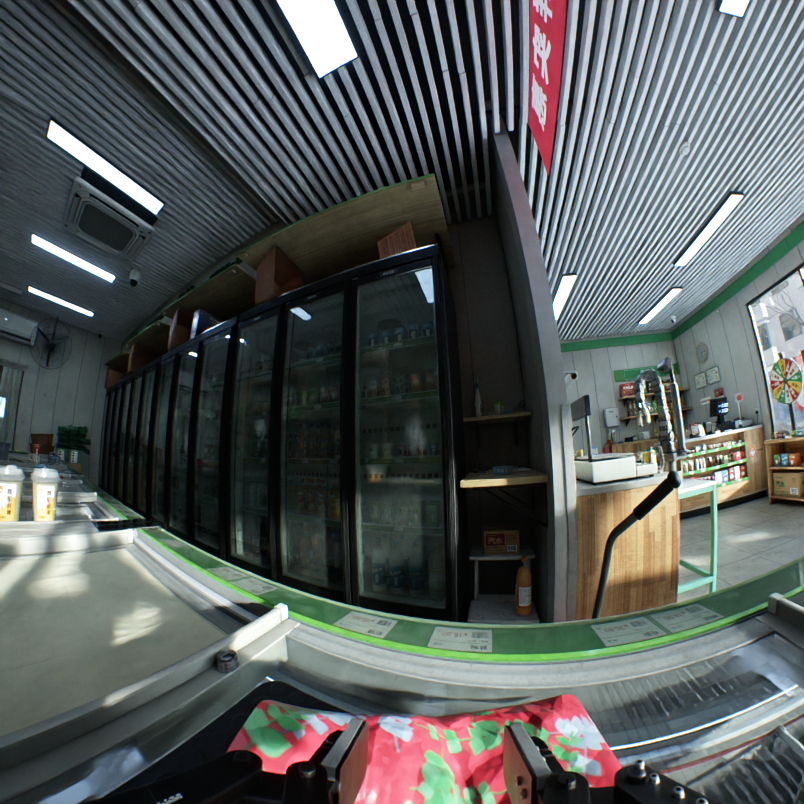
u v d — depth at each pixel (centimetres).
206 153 152.2
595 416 444.8
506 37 90.1
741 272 206.6
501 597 146.2
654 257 235.4
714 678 11.7
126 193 146.6
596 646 20.5
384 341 165.7
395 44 121.3
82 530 37.9
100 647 15.8
